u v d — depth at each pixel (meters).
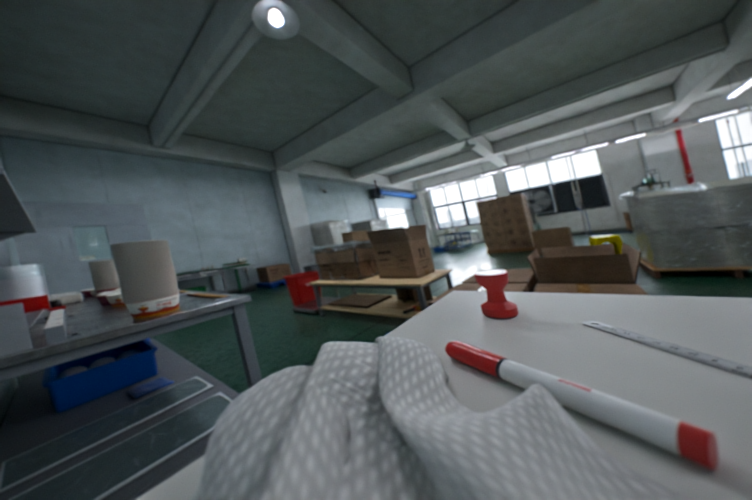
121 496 0.671
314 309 2.799
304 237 6.799
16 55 2.857
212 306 0.842
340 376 0.138
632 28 3.730
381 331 2.029
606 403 0.124
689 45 4.028
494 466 0.083
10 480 0.767
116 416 1.037
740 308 0.232
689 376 0.152
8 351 0.551
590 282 1.361
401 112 4.400
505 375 0.165
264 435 0.109
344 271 2.544
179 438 0.855
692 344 0.185
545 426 0.105
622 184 8.092
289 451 0.097
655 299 0.281
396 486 0.098
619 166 8.076
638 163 7.811
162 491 0.121
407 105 4.190
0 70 3.025
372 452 0.110
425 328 0.285
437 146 6.769
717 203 2.223
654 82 5.490
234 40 2.606
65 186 3.901
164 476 0.717
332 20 2.620
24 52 2.833
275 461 0.092
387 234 2.216
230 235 5.634
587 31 3.669
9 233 1.350
